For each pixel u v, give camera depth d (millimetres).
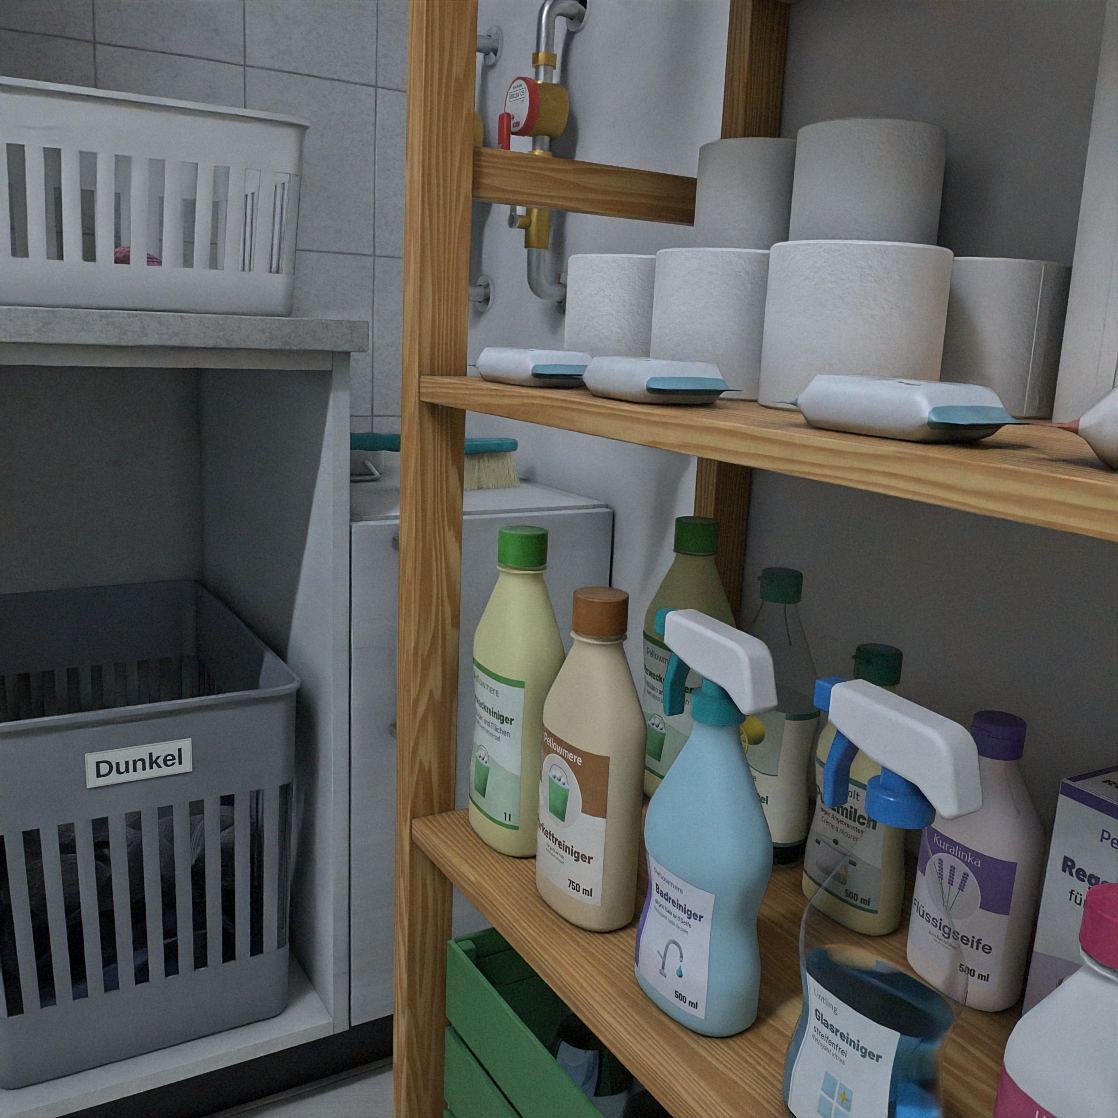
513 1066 836
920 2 828
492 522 1163
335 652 1097
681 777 642
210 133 1015
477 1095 901
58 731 988
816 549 971
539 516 1193
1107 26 566
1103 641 736
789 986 700
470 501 1227
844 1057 531
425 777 914
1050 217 747
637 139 1161
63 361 908
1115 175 557
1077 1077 415
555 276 1329
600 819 730
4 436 1417
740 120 949
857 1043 523
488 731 857
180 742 1052
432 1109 994
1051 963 627
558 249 1318
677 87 1095
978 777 490
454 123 807
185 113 999
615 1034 650
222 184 1351
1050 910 626
